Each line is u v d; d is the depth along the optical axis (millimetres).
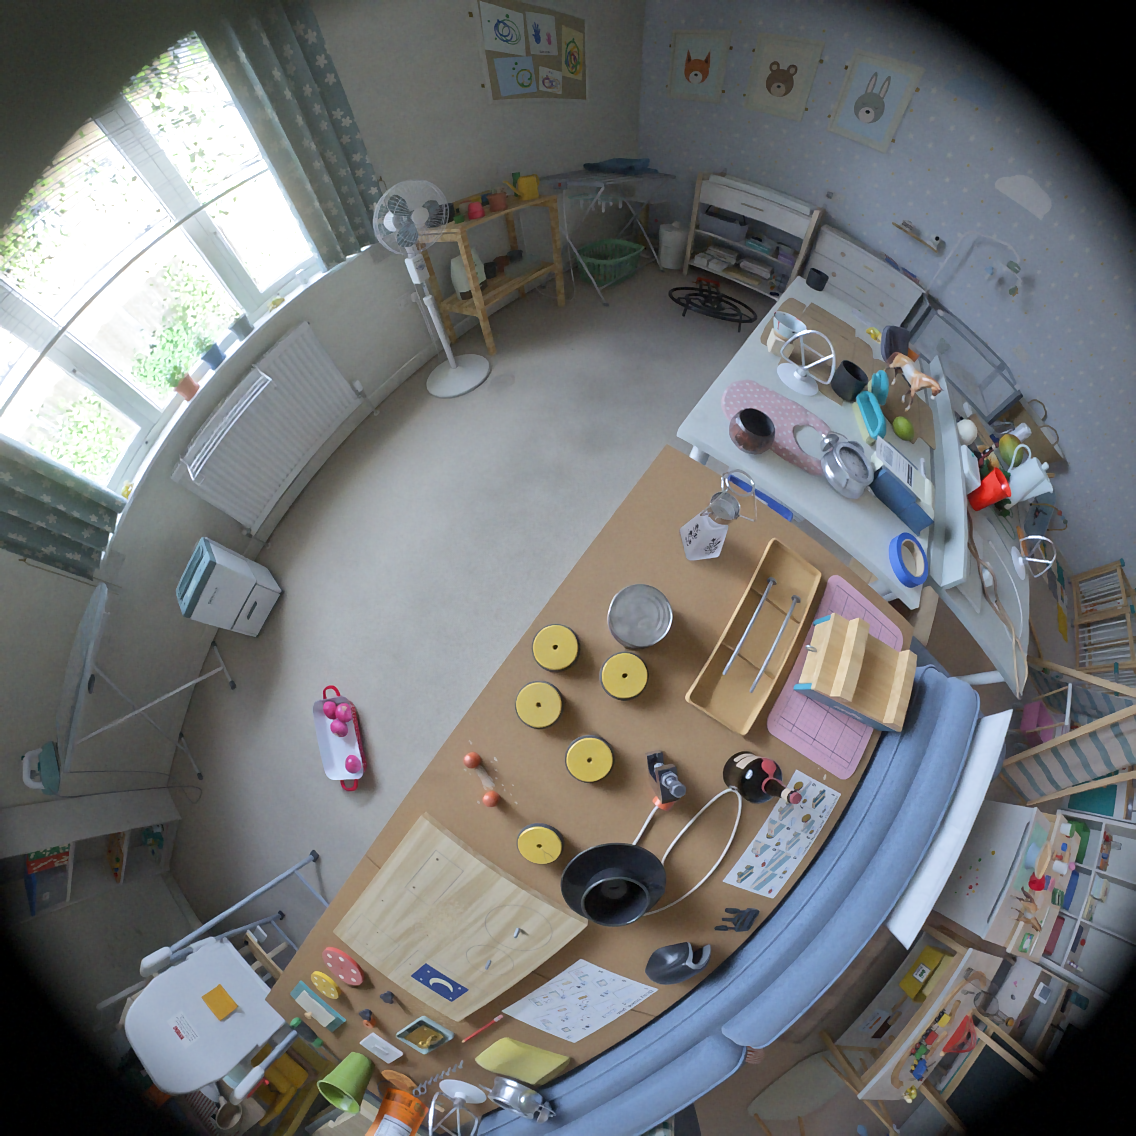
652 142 1144
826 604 485
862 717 396
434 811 423
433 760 446
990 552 496
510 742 453
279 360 902
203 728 1121
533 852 391
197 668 1192
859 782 411
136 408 478
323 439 1380
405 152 568
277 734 1134
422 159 649
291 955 718
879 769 384
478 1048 242
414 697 1185
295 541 1407
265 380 836
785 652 466
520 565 1315
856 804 382
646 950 339
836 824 392
